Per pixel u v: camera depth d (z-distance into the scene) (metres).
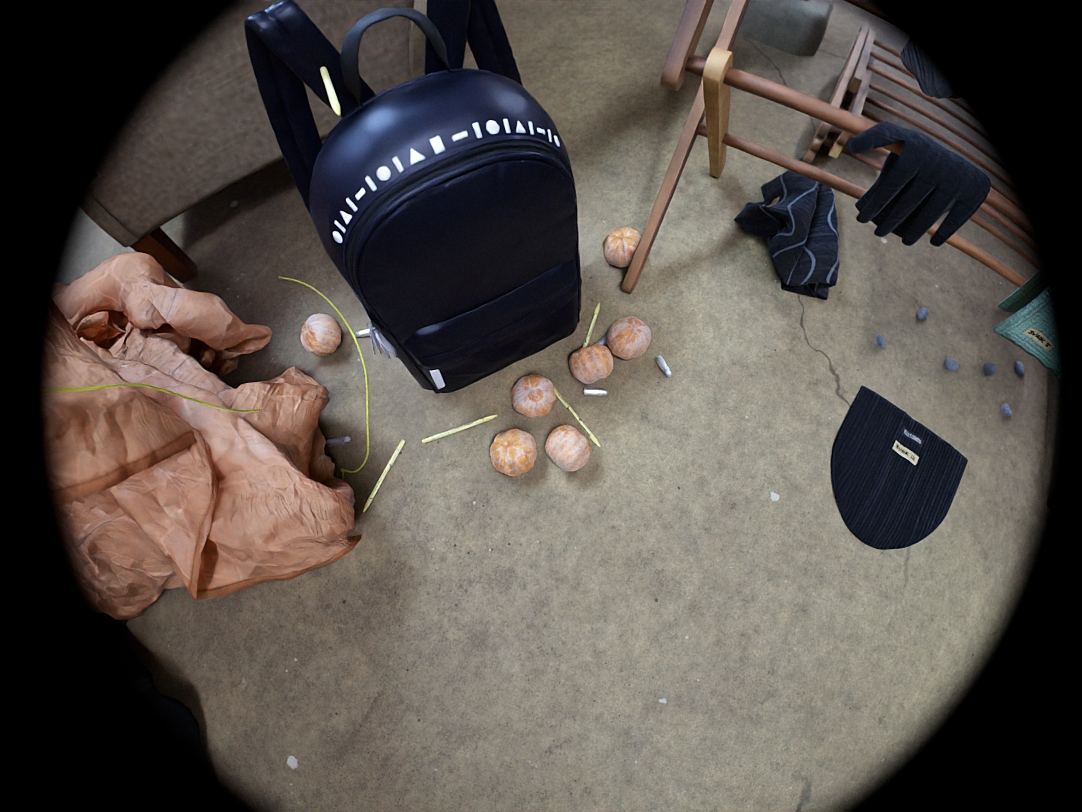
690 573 0.601
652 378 0.701
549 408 0.654
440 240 0.438
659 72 0.959
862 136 0.346
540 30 1.034
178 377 0.503
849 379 0.688
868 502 0.612
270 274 0.801
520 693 0.557
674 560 0.607
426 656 0.576
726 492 0.636
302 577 0.615
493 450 0.621
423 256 0.448
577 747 0.531
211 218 0.862
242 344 0.654
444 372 0.627
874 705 0.526
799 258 0.725
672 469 0.651
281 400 0.519
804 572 0.593
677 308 0.742
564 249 0.558
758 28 0.974
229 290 0.794
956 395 0.671
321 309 0.768
